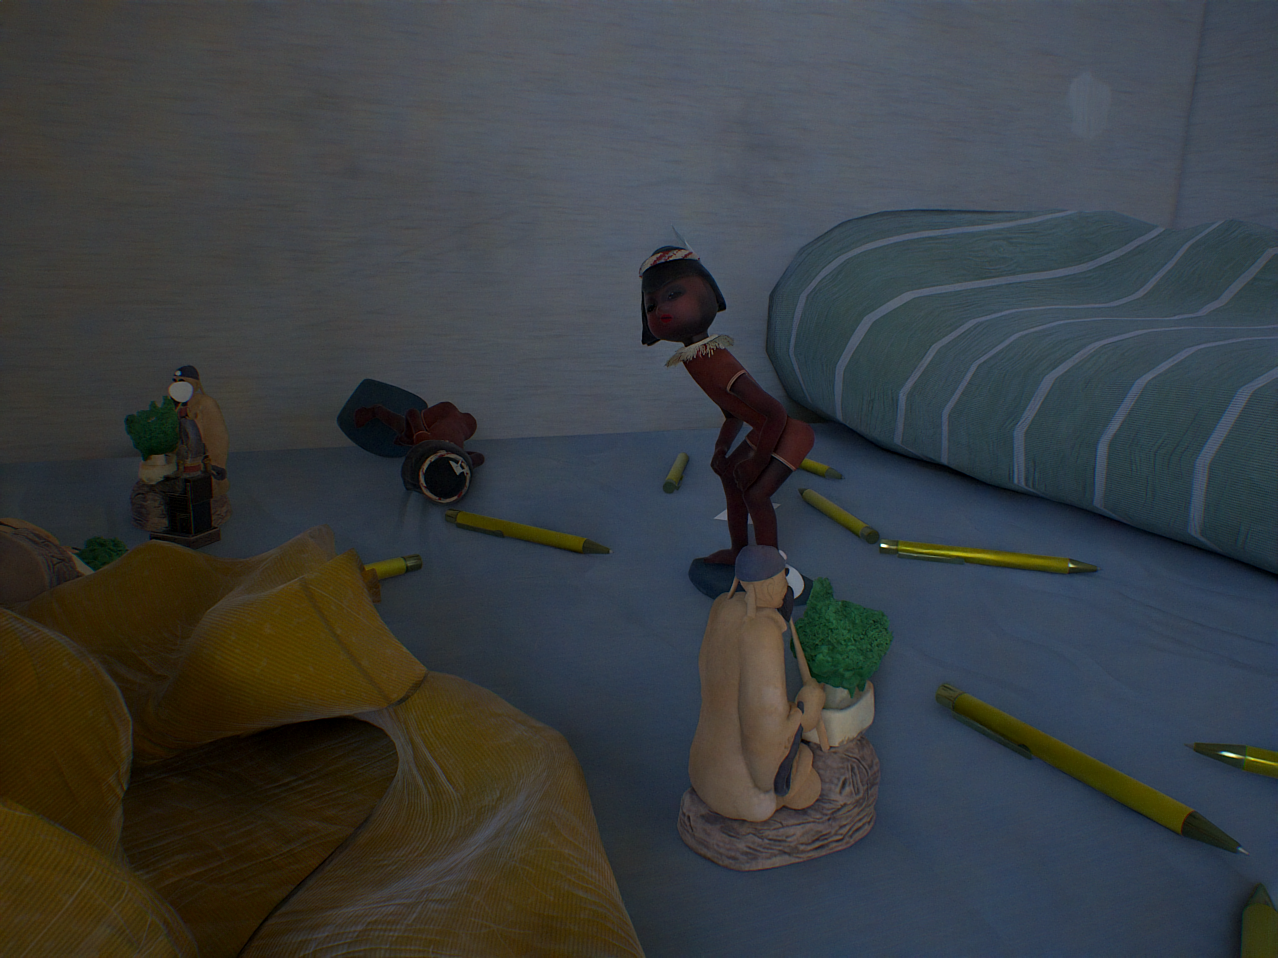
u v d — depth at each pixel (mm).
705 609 559
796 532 713
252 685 329
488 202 1003
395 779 349
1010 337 844
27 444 884
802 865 332
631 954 242
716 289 562
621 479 849
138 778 357
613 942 244
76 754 250
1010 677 484
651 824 352
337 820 337
